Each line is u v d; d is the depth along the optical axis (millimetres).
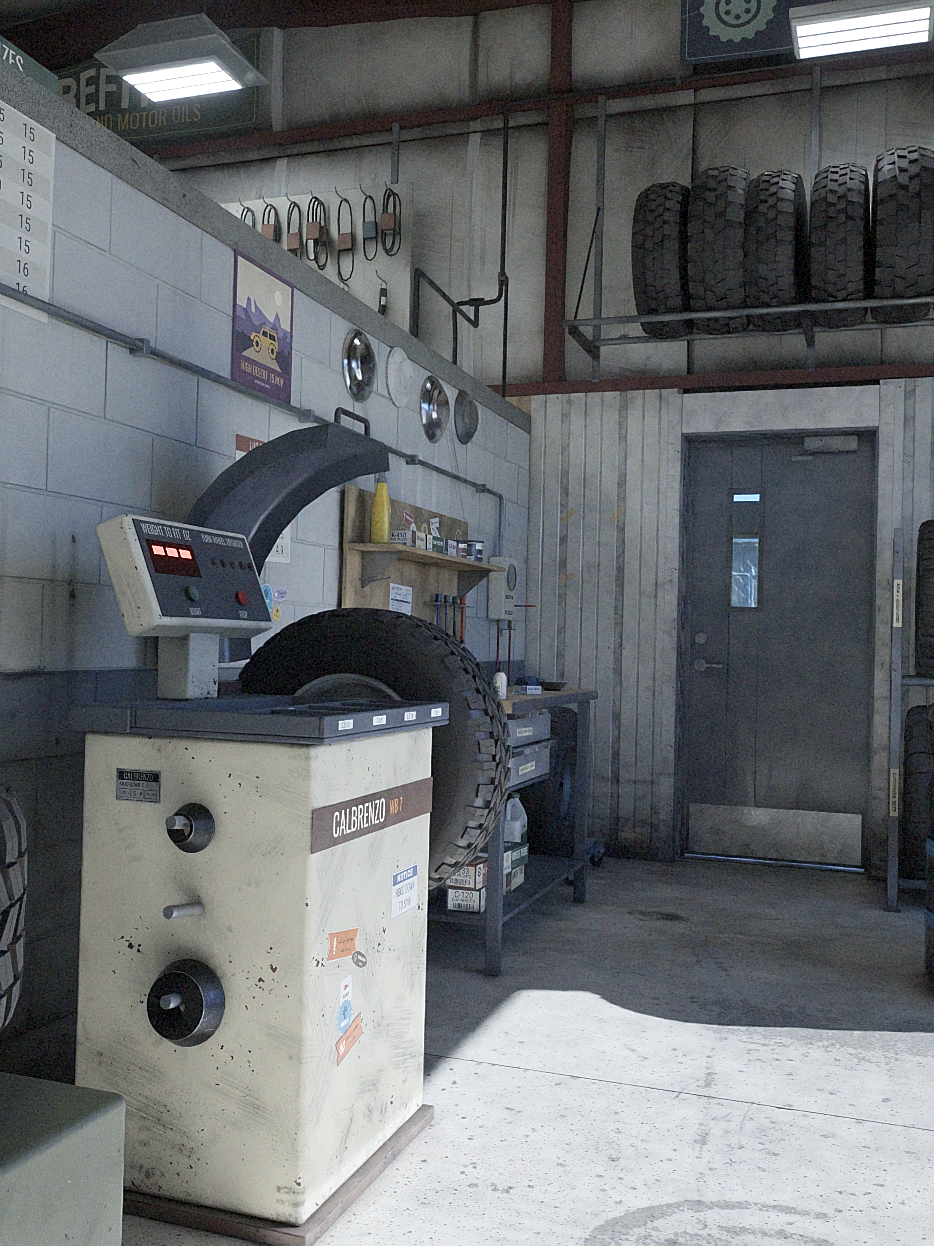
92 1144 1193
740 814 6012
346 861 2248
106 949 2246
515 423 5957
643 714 5988
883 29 5092
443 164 6592
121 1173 1240
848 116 5868
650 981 3809
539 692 4363
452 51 6581
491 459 5612
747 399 5850
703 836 6071
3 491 2496
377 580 4222
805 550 5938
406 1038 2555
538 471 6202
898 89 5822
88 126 2735
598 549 6088
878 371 5647
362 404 4210
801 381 5765
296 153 6943
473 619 5411
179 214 3100
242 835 2154
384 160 6734
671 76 6135
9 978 1143
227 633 2615
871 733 5618
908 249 5001
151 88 6246
